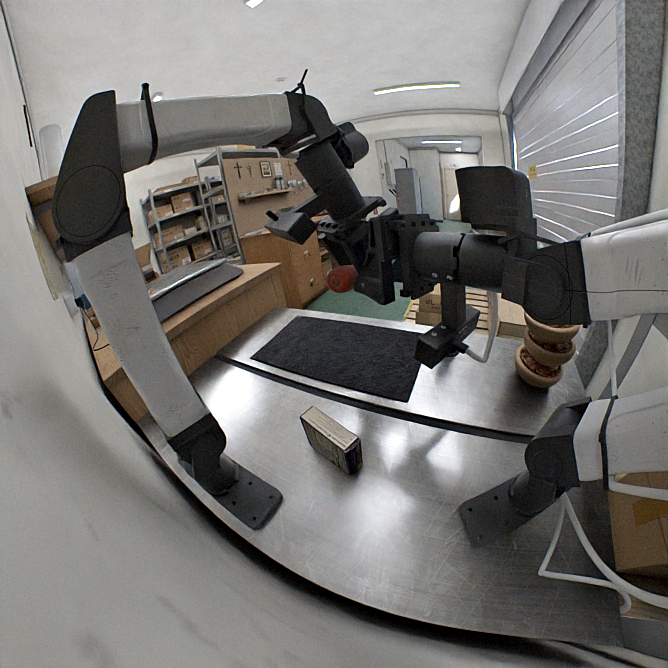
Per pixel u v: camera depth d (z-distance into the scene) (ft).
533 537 0.444
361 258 1.103
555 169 2.890
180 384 0.656
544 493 0.417
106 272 0.400
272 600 0.366
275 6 1.399
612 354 0.443
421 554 0.574
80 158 0.207
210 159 6.200
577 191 2.217
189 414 0.677
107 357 1.544
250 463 1.050
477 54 2.588
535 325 0.921
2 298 0.178
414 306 6.303
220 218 11.977
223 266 2.446
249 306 2.622
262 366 1.737
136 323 0.513
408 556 0.581
